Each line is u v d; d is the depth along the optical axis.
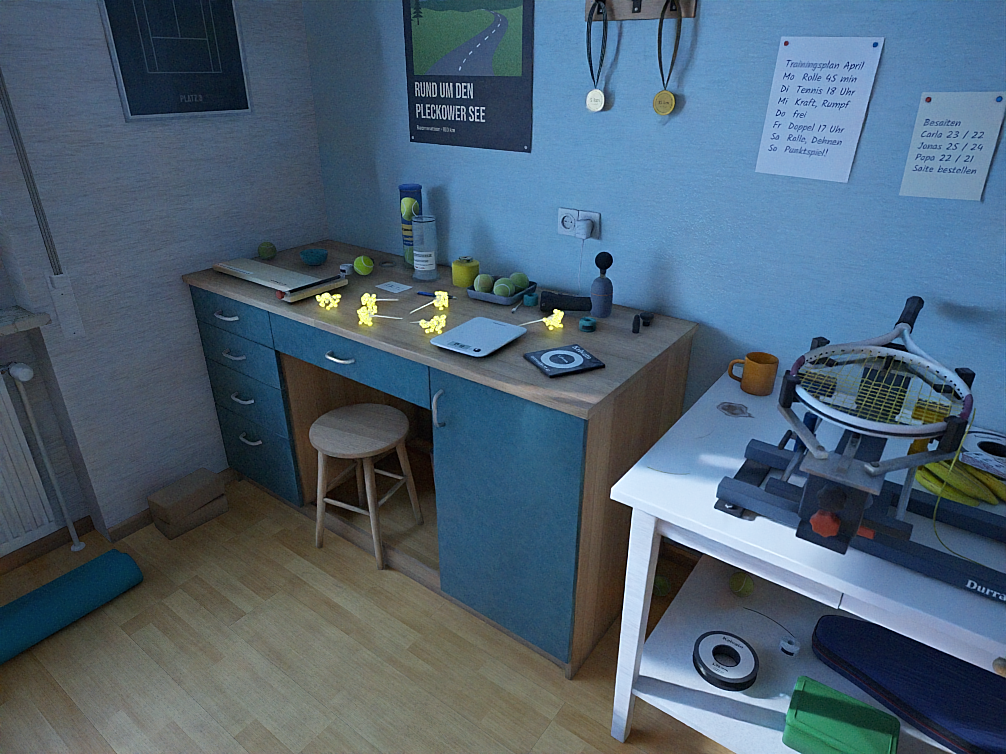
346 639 1.864
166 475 2.342
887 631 1.565
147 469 2.277
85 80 1.820
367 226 2.495
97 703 1.675
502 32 1.858
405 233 2.207
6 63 1.669
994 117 1.282
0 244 1.840
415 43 2.053
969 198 1.350
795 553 1.093
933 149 1.358
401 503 2.442
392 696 1.697
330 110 2.394
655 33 1.614
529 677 1.751
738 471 1.293
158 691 1.708
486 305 1.919
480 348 1.583
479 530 1.716
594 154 1.826
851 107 1.418
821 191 1.516
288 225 2.484
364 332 1.723
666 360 1.691
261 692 1.706
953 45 1.285
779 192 1.571
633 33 1.646
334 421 2.107
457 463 1.673
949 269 1.419
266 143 2.320
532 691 1.712
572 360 1.542
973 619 0.964
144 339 2.147
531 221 2.033
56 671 1.763
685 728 1.618
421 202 2.185
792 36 1.442
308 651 1.826
